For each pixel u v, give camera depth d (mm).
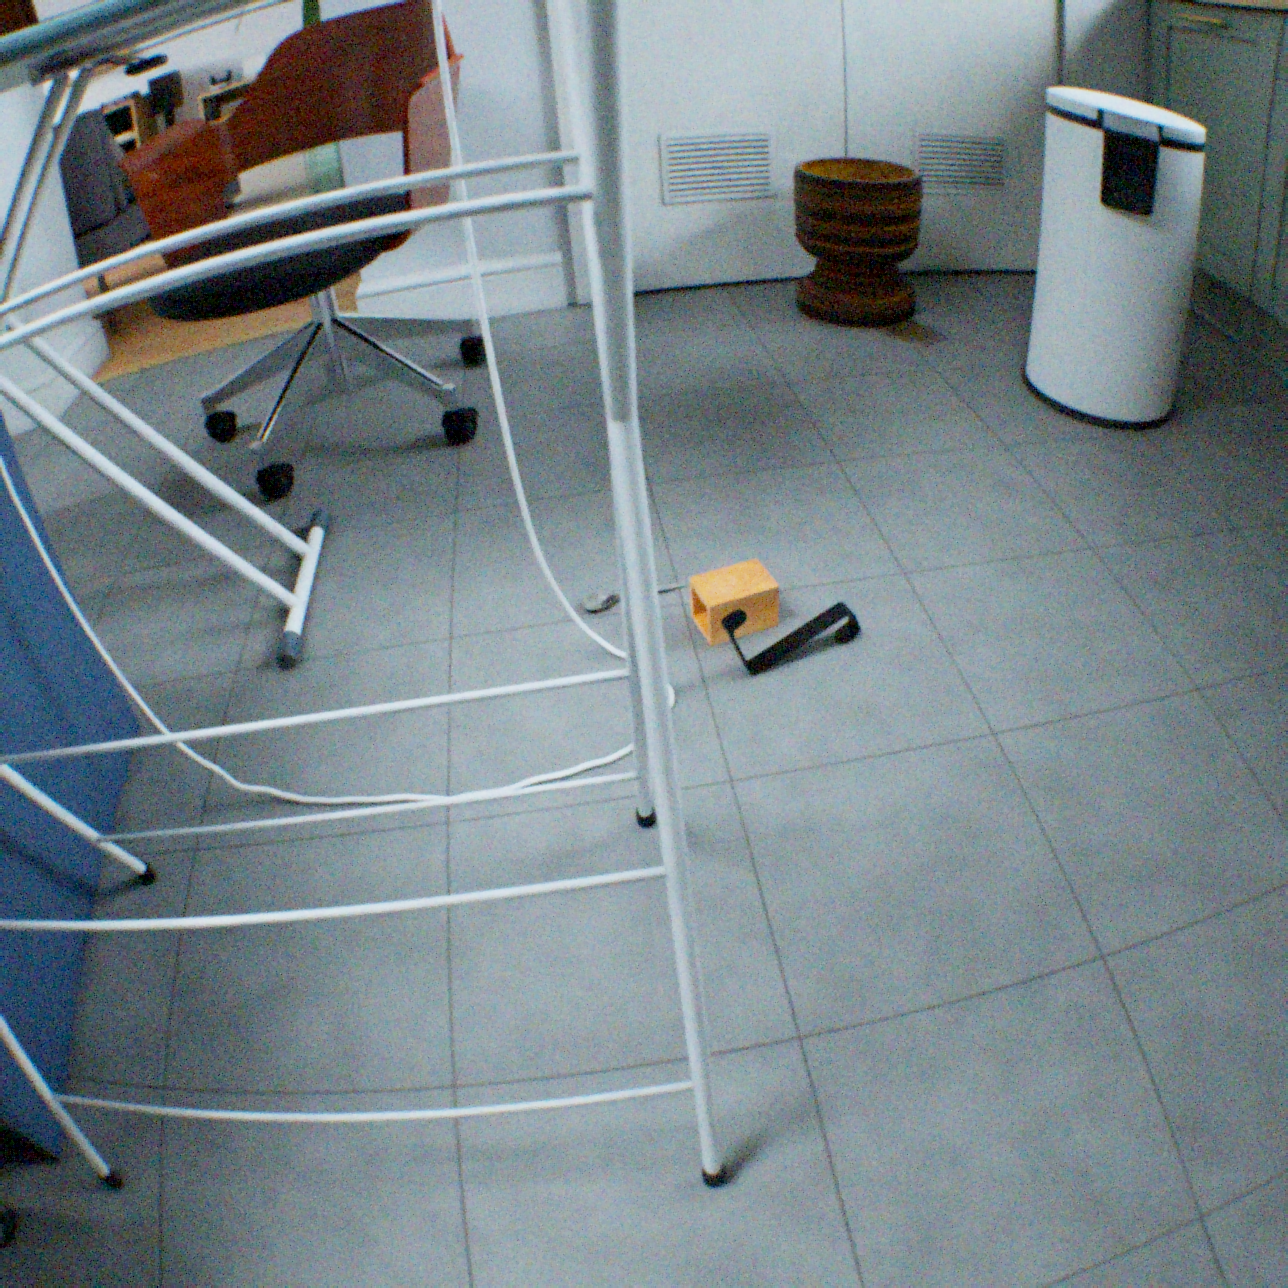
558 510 1379
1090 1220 563
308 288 1218
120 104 4464
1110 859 842
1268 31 1265
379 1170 657
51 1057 676
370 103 1477
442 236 1894
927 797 928
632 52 1675
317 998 789
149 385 2000
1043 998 738
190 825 955
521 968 812
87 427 1867
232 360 2031
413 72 1412
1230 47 1395
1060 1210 578
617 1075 726
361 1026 767
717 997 778
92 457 1006
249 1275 562
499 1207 634
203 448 1672
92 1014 757
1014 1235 570
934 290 2022
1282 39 1239
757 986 783
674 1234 612
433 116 1242
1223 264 1732
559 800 961
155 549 1405
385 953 828
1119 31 1656
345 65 1445
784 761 981
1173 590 1149
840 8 1637
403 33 1385
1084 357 1446
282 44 1402
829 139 1858
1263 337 1731
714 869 883
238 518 1449
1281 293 1547
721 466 1444
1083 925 790
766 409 1582
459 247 1919
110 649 1210
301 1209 622
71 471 1695
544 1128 690
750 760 986
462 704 1079
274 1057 739
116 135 4653
